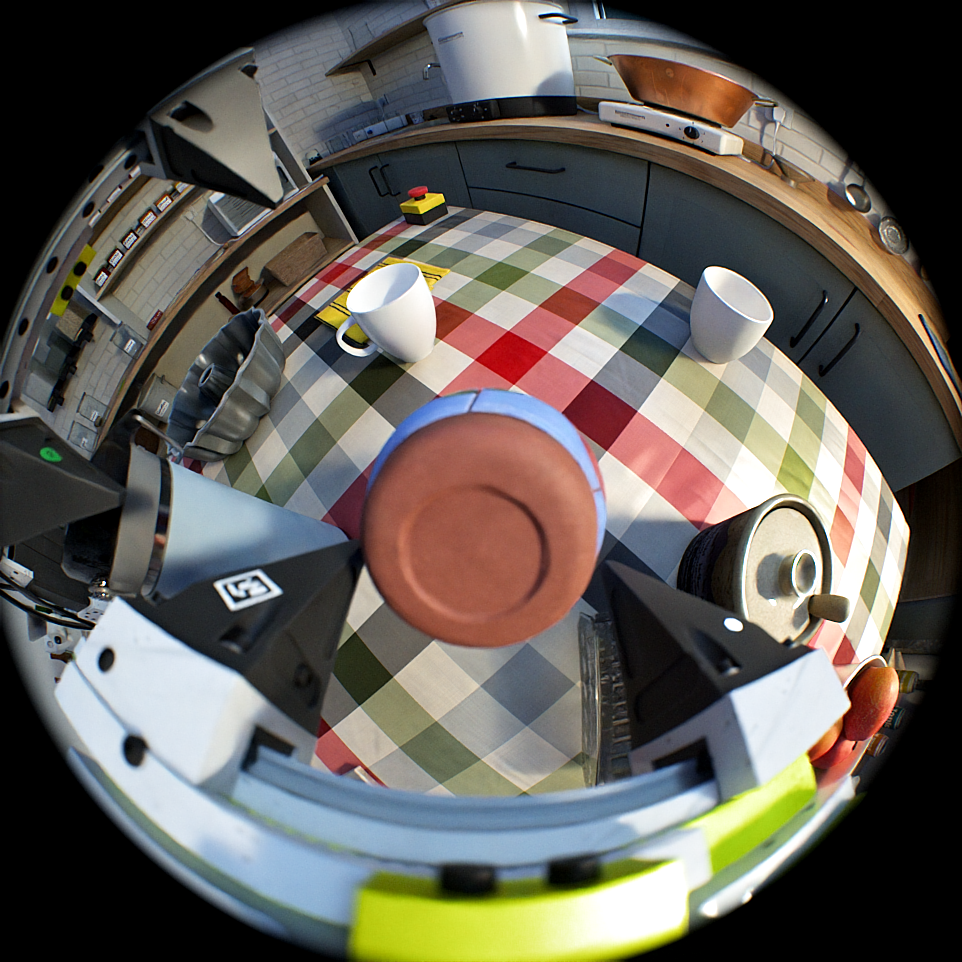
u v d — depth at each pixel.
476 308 0.354
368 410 0.335
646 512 0.244
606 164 0.304
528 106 0.309
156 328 0.680
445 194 0.628
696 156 0.179
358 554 0.086
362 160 0.605
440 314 0.363
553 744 0.197
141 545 0.076
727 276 0.206
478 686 0.228
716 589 0.152
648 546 0.235
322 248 1.068
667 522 0.237
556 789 0.178
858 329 0.144
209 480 0.136
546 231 0.395
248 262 1.017
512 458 0.060
